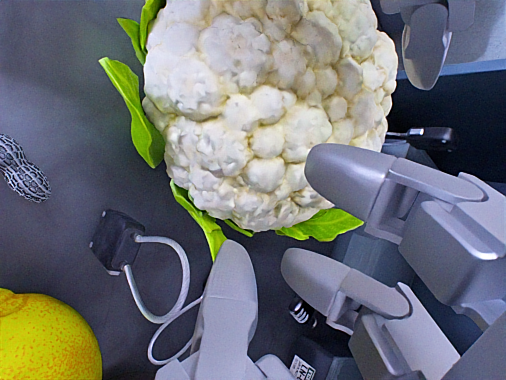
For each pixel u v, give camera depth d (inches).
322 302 5.43
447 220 3.34
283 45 5.19
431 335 4.54
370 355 4.58
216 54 4.92
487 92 11.81
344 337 17.82
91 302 8.21
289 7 5.08
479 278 3.09
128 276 6.36
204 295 3.39
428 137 11.94
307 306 13.84
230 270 3.73
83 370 6.03
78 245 7.76
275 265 12.75
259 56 4.90
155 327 9.61
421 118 15.35
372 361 4.53
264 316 12.88
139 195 8.55
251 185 5.99
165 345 9.97
